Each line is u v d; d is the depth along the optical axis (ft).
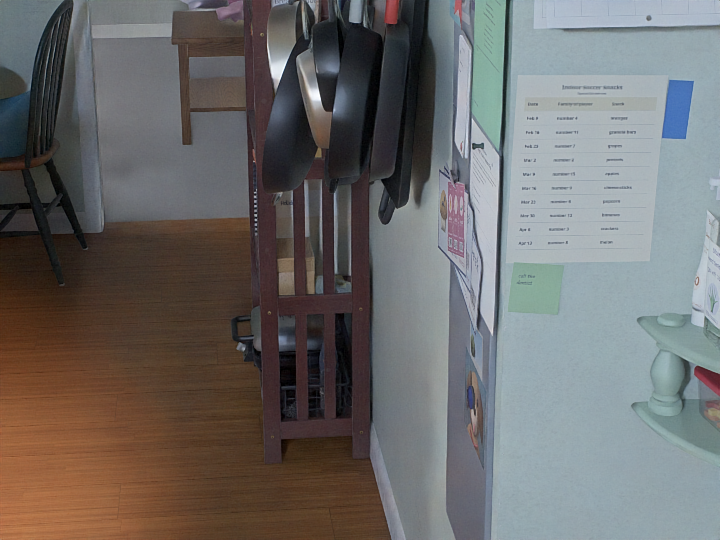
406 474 10.994
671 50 6.779
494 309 7.250
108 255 18.419
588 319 7.181
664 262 7.126
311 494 12.455
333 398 12.873
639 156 6.929
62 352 15.432
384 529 11.890
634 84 6.787
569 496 7.495
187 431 13.622
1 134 16.999
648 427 7.415
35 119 16.924
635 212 7.022
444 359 8.986
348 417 12.959
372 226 12.578
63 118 18.805
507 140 6.872
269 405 12.809
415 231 10.009
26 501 12.353
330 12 8.284
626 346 7.252
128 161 22.681
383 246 11.853
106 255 18.419
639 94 6.809
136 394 14.413
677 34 6.757
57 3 18.322
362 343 12.714
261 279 12.417
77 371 14.955
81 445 13.352
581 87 6.765
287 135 9.476
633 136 6.886
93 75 18.804
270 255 12.356
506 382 7.243
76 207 19.209
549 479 7.450
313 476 12.766
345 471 12.853
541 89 6.747
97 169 19.070
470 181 7.641
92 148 18.926
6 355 15.360
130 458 13.103
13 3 18.262
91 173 19.028
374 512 12.157
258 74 11.838
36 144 17.094
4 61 18.484
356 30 8.290
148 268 17.948
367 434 13.007
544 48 6.708
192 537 11.777
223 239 19.013
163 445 13.347
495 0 6.815
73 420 13.854
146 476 12.775
